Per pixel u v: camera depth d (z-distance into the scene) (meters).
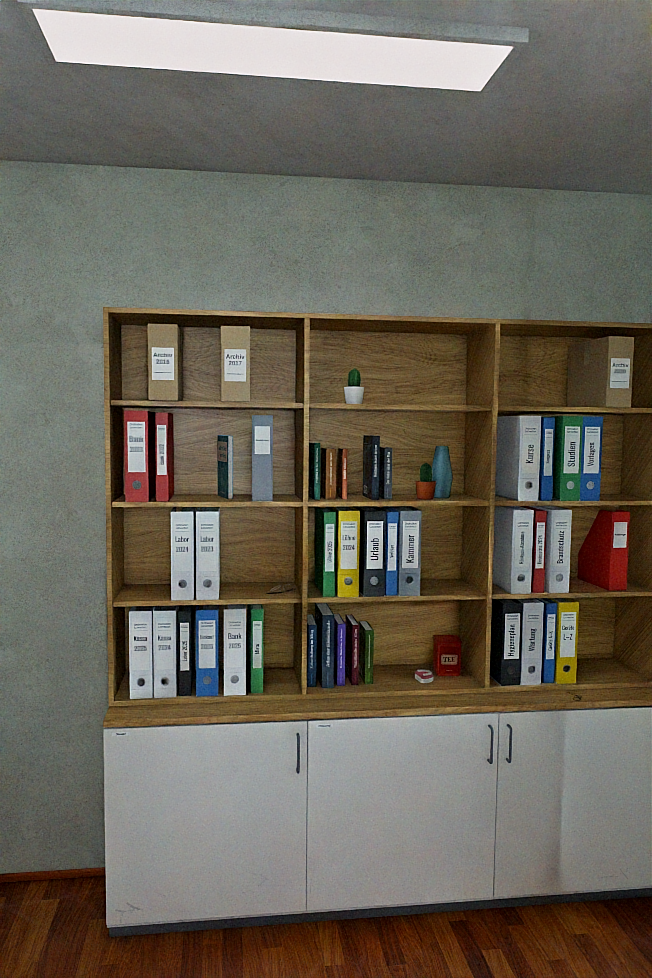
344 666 2.825
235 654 2.705
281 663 3.037
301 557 2.731
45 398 2.845
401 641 3.094
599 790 2.776
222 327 2.563
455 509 3.076
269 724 2.594
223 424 2.926
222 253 2.883
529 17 1.770
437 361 3.014
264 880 2.639
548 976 2.484
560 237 3.048
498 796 2.726
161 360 2.545
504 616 2.825
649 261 3.105
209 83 2.125
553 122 2.369
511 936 2.679
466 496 2.967
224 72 1.992
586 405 2.914
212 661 2.697
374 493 2.783
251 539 2.978
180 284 2.873
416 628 3.097
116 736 2.529
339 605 3.047
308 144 2.572
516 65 2.003
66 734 2.963
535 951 2.603
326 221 2.923
